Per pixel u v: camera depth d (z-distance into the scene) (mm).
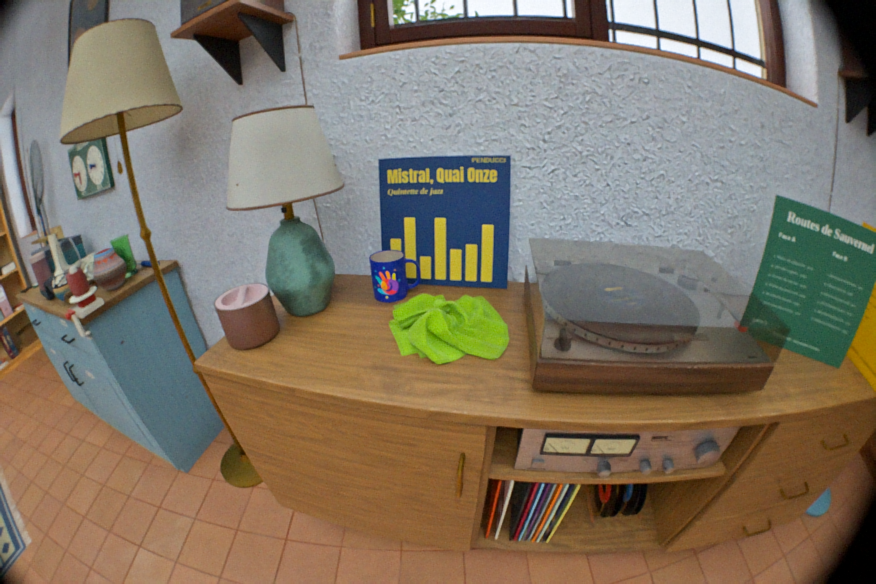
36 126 1031
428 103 691
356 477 630
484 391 495
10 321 1750
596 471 518
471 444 494
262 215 932
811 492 381
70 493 870
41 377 1597
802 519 526
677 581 602
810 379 354
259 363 586
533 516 648
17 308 1728
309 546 900
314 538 929
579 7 600
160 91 580
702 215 630
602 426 414
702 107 519
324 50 674
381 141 757
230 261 1047
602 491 717
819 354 379
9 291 1740
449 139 719
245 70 732
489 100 657
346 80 702
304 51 683
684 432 434
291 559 850
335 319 716
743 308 608
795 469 366
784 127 446
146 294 980
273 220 931
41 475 887
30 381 1531
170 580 690
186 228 1034
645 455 475
